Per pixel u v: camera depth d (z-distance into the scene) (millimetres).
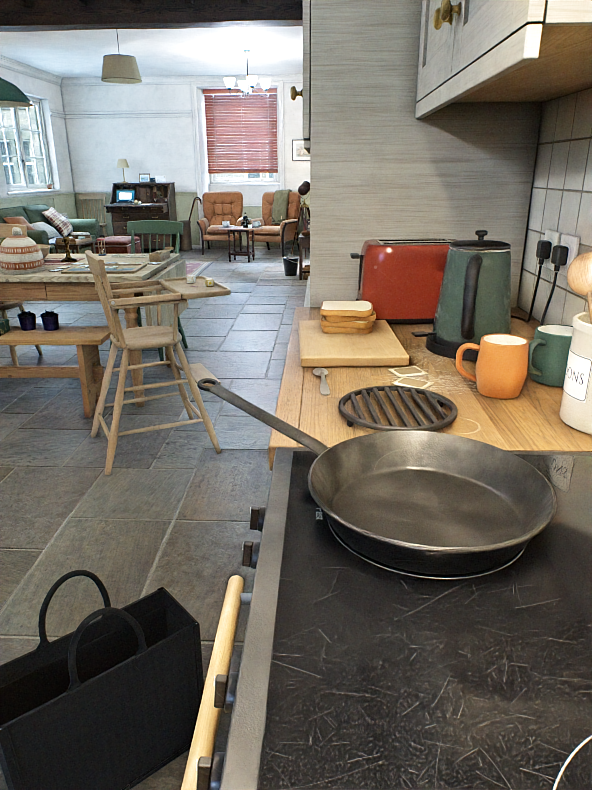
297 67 8703
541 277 1462
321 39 1431
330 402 975
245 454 2838
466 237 1575
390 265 1405
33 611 1833
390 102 1472
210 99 9803
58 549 2134
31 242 3200
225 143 10028
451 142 1496
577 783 363
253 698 428
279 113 9551
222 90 9693
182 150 9833
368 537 535
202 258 9232
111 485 2567
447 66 1099
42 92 8974
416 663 452
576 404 852
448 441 730
